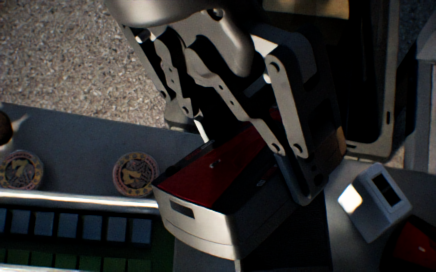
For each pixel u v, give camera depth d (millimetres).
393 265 664
